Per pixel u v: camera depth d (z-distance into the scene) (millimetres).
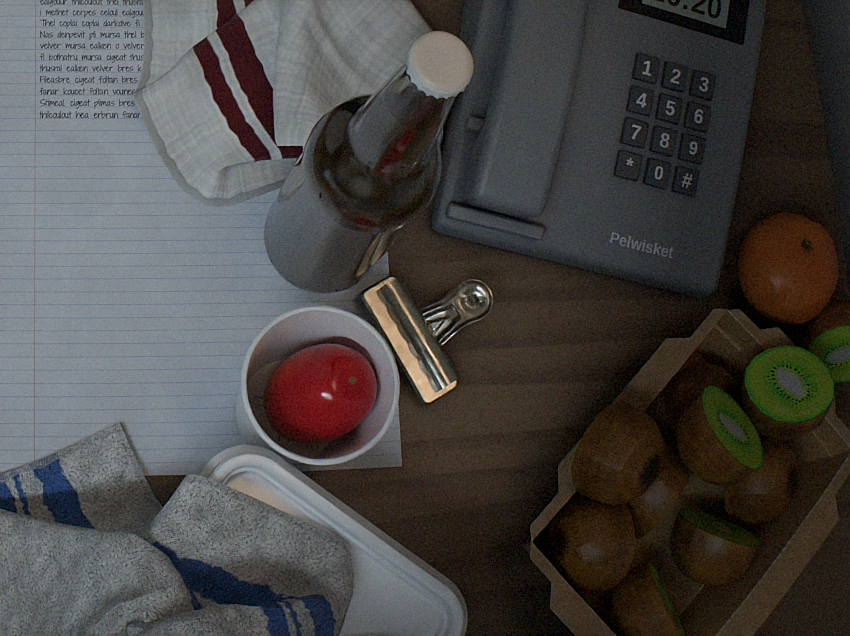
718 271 691
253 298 708
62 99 754
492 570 648
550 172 674
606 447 594
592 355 695
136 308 706
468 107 713
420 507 663
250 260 717
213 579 572
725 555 599
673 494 609
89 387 689
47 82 758
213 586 571
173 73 742
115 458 669
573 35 675
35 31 770
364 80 746
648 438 592
